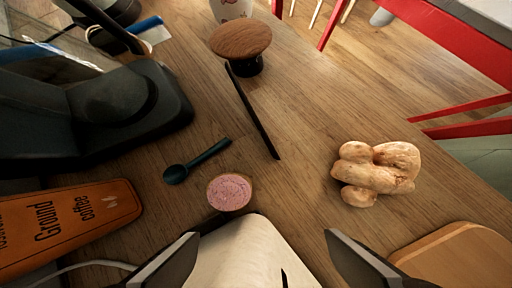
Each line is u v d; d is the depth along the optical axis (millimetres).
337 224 157
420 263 131
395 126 175
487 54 202
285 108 200
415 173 130
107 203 157
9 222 101
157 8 294
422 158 163
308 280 117
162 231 178
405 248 141
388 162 137
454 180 153
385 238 148
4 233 97
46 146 149
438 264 129
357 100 190
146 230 181
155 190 193
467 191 149
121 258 176
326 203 163
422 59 1118
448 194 151
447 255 130
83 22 273
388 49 1178
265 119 200
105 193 163
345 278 54
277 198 171
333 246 62
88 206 142
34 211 114
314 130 187
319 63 212
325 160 175
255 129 198
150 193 193
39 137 149
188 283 84
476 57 212
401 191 129
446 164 158
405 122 175
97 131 183
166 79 192
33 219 110
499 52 193
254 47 157
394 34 1207
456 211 146
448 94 1025
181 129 213
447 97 1021
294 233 160
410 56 1137
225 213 174
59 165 171
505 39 183
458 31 212
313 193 168
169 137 212
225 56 163
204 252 114
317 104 196
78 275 178
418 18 239
